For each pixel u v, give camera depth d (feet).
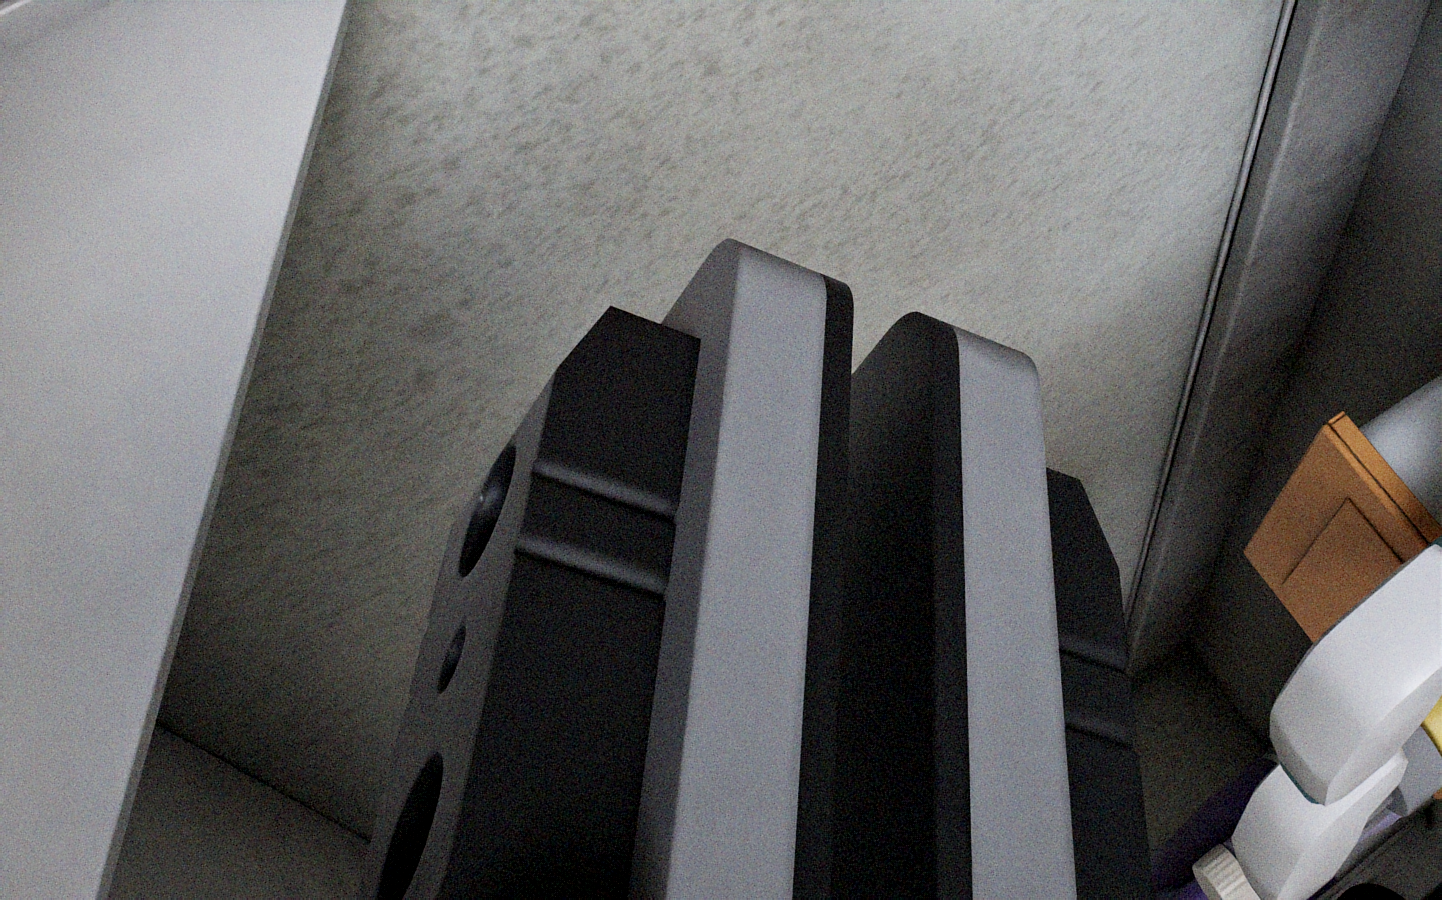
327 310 1.367
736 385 0.272
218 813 1.691
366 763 2.079
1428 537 2.278
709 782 0.221
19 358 0.876
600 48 1.338
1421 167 2.518
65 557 0.820
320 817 2.071
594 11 1.300
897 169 1.799
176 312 0.888
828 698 0.239
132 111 0.956
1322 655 1.377
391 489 1.636
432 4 1.185
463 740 0.229
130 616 0.804
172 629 0.803
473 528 0.284
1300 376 3.290
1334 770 1.408
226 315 0.887
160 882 1.430
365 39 1.170
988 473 0.286
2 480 0.841
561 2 1.268
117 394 0.864
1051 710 0.257
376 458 1.578
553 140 1.388
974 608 0.264
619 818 0.226
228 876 1.609
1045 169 2.035
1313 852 1.723
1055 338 2.501
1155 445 3.320
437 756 0.241
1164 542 3.790
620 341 0.284
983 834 0.236
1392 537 2.333
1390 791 1.757
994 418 0.296
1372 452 2.337
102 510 0.832
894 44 1.609
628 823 0.226
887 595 0.277
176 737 1.701
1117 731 0.279
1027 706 0.256
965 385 0.298
